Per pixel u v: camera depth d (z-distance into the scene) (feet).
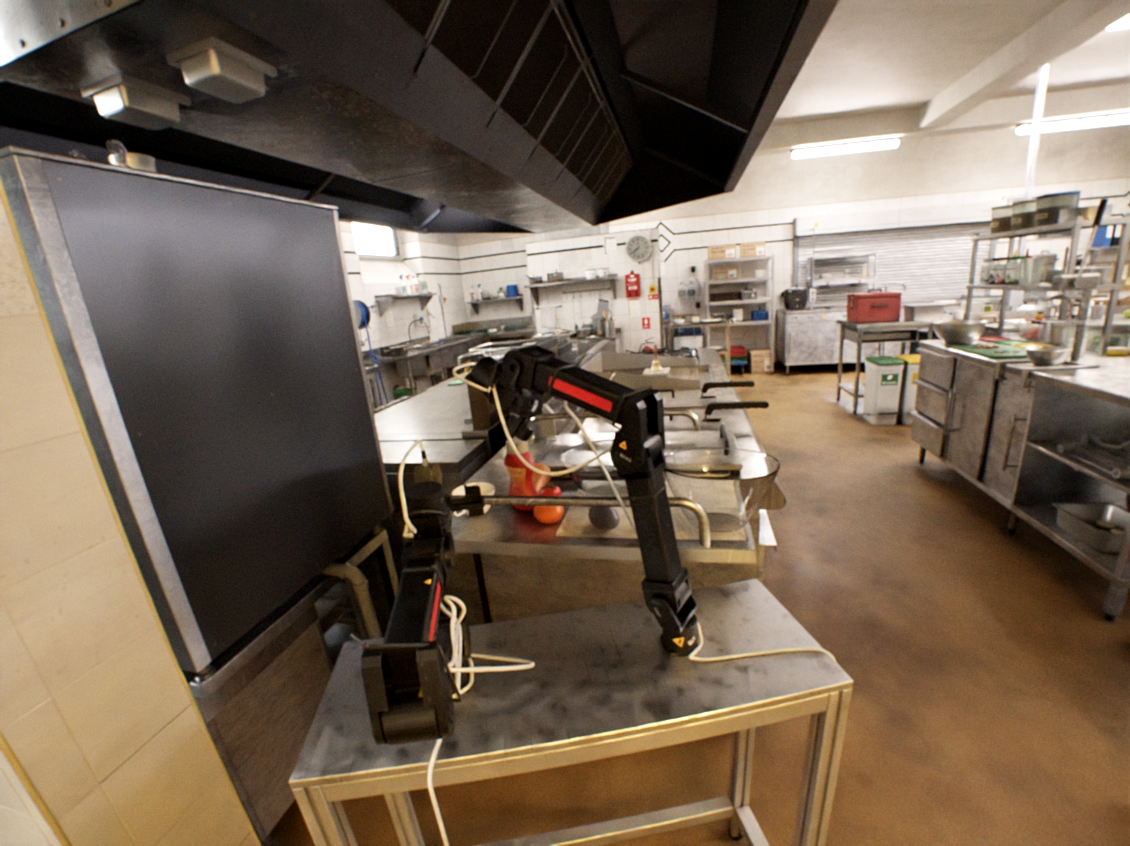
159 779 2.945
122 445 2.914
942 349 9.898
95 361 2.765
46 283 2.571
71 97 2.984
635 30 6.509
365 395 5.390
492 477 4.999
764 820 4.211
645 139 11.627
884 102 16.454
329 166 5.304
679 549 3.325
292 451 4.335
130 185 2.945
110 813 2.654
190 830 3.116
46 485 2.444
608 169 10.739
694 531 3.513
